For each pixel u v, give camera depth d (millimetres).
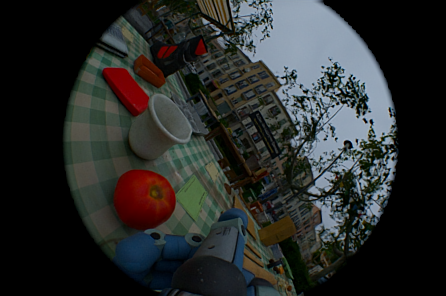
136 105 113
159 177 78
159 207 57
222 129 1577
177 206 126
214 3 988
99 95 51
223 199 302
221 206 259
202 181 250
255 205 1683
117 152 72
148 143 93
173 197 77
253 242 268
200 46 256
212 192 264
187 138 127
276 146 1931
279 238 339
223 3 859
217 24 1789
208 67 18855
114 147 70
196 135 383
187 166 223
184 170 203
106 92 64
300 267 920
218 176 388
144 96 142
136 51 147
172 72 298
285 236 339
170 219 98
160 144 101
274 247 388
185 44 239
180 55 253
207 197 225
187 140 124
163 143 102
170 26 1560
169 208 66
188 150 270
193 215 142
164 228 80
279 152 1929
